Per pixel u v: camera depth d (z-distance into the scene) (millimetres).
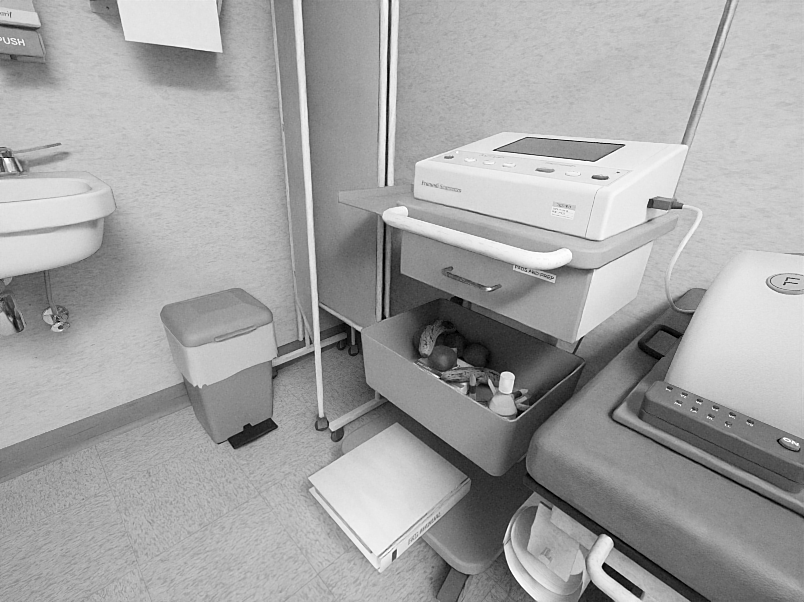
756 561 308
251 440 1302
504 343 1010
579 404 463
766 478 354
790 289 403
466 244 571
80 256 845
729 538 322
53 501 1122
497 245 540
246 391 1310
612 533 387
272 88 1331
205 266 1375
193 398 1327
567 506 422
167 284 1310
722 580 321
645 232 628
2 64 913
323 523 1094
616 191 528
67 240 807
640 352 573
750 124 725
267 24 1257
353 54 1061
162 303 1319
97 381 1265
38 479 1184
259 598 922
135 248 1214
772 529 329
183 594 923
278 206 1485
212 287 1416
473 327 1070
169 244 1274
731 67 723
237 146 1316
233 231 1401
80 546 1013
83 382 1239
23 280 1062
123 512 1100
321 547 1034
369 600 927
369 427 1201
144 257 1238
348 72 1093
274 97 1345
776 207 729
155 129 1149
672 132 809
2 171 924
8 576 944
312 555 1014
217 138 1267
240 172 1350
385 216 683
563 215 571
